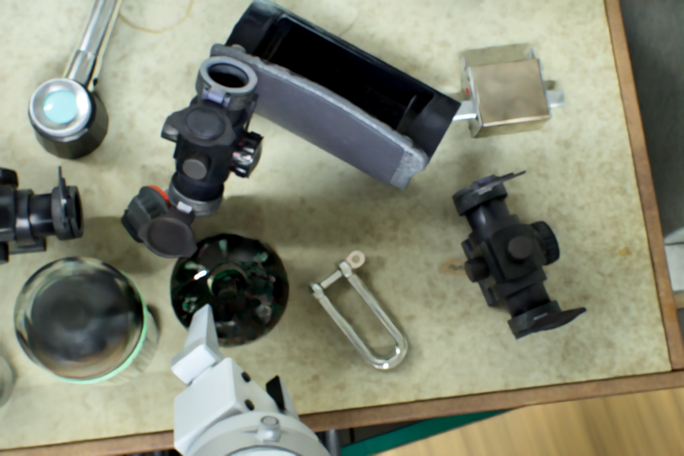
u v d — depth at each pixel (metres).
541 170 0.699
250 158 0.602
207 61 0.585
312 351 0.661
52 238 0.664
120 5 0.688
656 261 0.691
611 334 0.678
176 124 0.551
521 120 0.675
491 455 0.804
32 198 0.627
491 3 0.723
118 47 0.696
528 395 0.665
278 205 0.680
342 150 0.635
